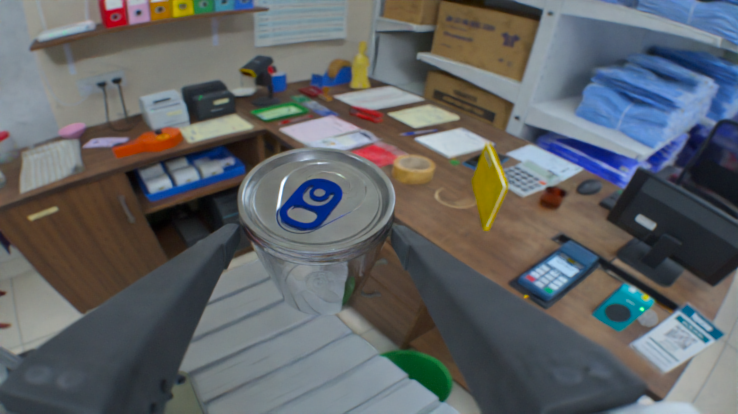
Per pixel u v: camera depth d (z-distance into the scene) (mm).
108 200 1061
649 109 1074
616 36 1410
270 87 1419
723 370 1235
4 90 934
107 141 1126
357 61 1563
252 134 1243
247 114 1350
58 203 946
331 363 471
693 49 2386
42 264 1017
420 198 991
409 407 423
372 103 1503
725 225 644
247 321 514
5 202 827
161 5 912
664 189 737
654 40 1721
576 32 1202
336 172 153
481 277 99
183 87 1276
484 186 947
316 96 1531
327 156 158
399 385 461
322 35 1578
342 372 461
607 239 908
